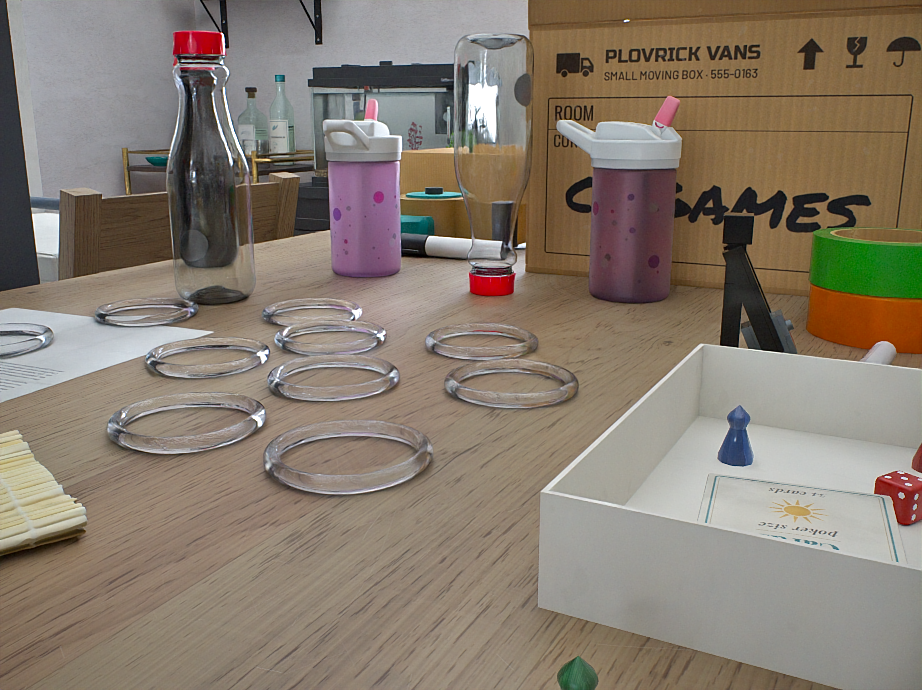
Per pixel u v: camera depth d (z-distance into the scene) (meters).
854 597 0.244
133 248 1.123
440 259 0.996
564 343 0.631
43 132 2.725
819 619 0.250
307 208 2.661
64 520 0.335
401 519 0.357
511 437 0.448
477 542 0.338
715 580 0.262
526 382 0.539
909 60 0.715
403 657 0.266
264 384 0.535
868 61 0.729
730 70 0.780
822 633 0.251
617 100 0.832
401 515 0.361
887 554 0.287
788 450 0.425
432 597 0.299
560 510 0.281
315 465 0.412
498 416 0.479
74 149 2.829
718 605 0.263
